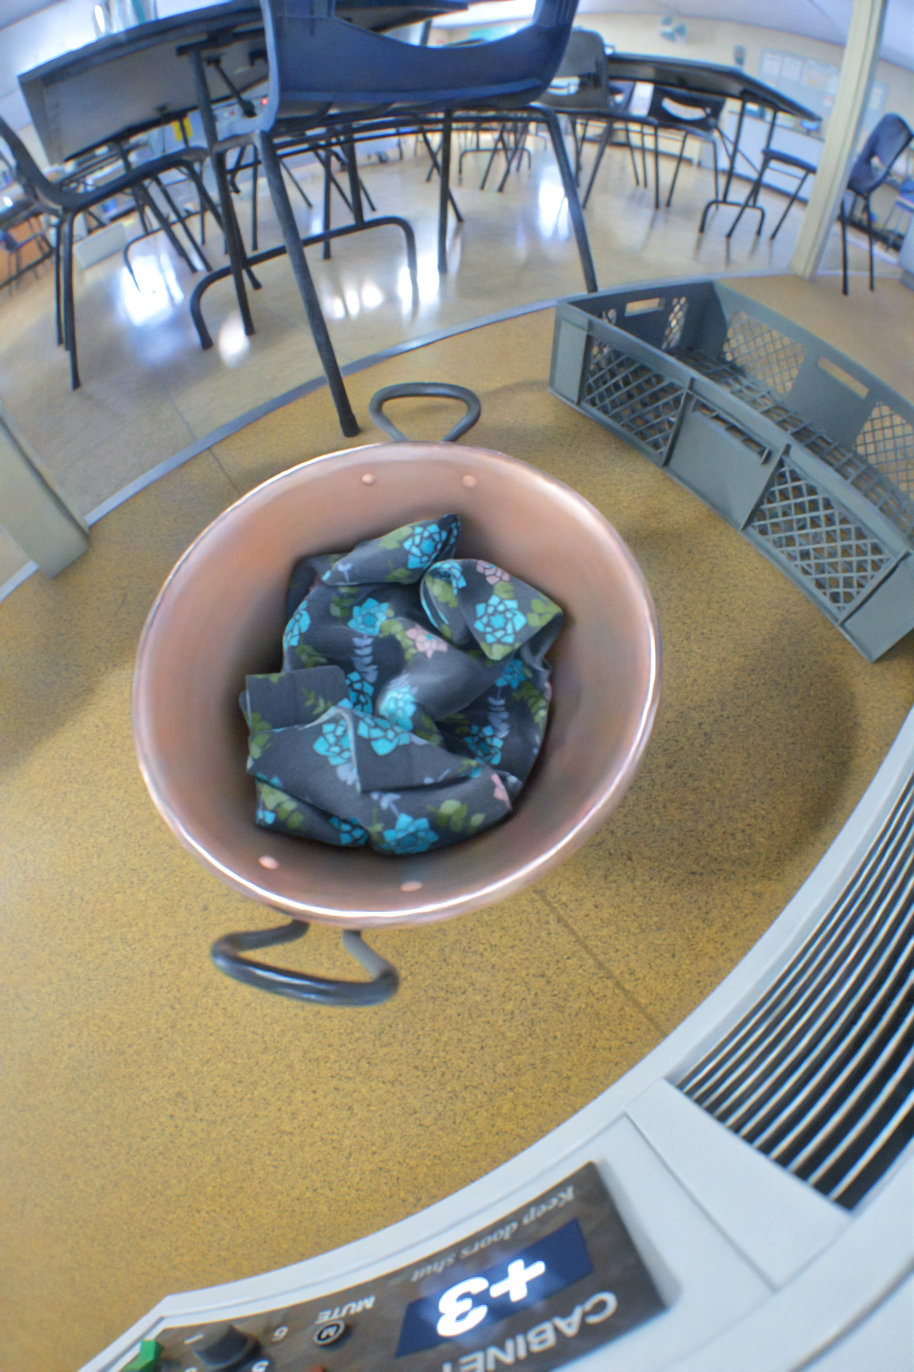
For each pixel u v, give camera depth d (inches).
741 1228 3.17
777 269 46.13
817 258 42.24
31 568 21.70
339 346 30.10
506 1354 2.43
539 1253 4.70
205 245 55.13
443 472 16.13
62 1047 11.41
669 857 15.32
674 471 23.19
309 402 26.68
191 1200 9.27
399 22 16.62
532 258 39.35
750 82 25.32
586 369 23.49
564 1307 3.14
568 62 33.25
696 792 16.27
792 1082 5.56
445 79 12.76
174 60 12.52
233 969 7.56
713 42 75.68
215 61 15.74
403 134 21.92
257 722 14.61
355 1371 2.38
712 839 15.52
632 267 39.26
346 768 13.49
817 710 17.52
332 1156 10.86
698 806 16.05
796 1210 2.87
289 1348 3.04
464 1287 4.39
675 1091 7.71
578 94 38.62
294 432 25.28
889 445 26.63
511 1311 3.39
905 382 32.92
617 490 22.66
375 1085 12.15
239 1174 10.15
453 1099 11.99
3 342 52.18
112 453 26.17
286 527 16.11
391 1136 11.33
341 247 43.83
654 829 15.76
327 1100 11.82
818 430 26.38
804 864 14.91
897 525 22.44
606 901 14.78
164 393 29.21
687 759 16.80
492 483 15.84
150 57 9.91
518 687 17.48
